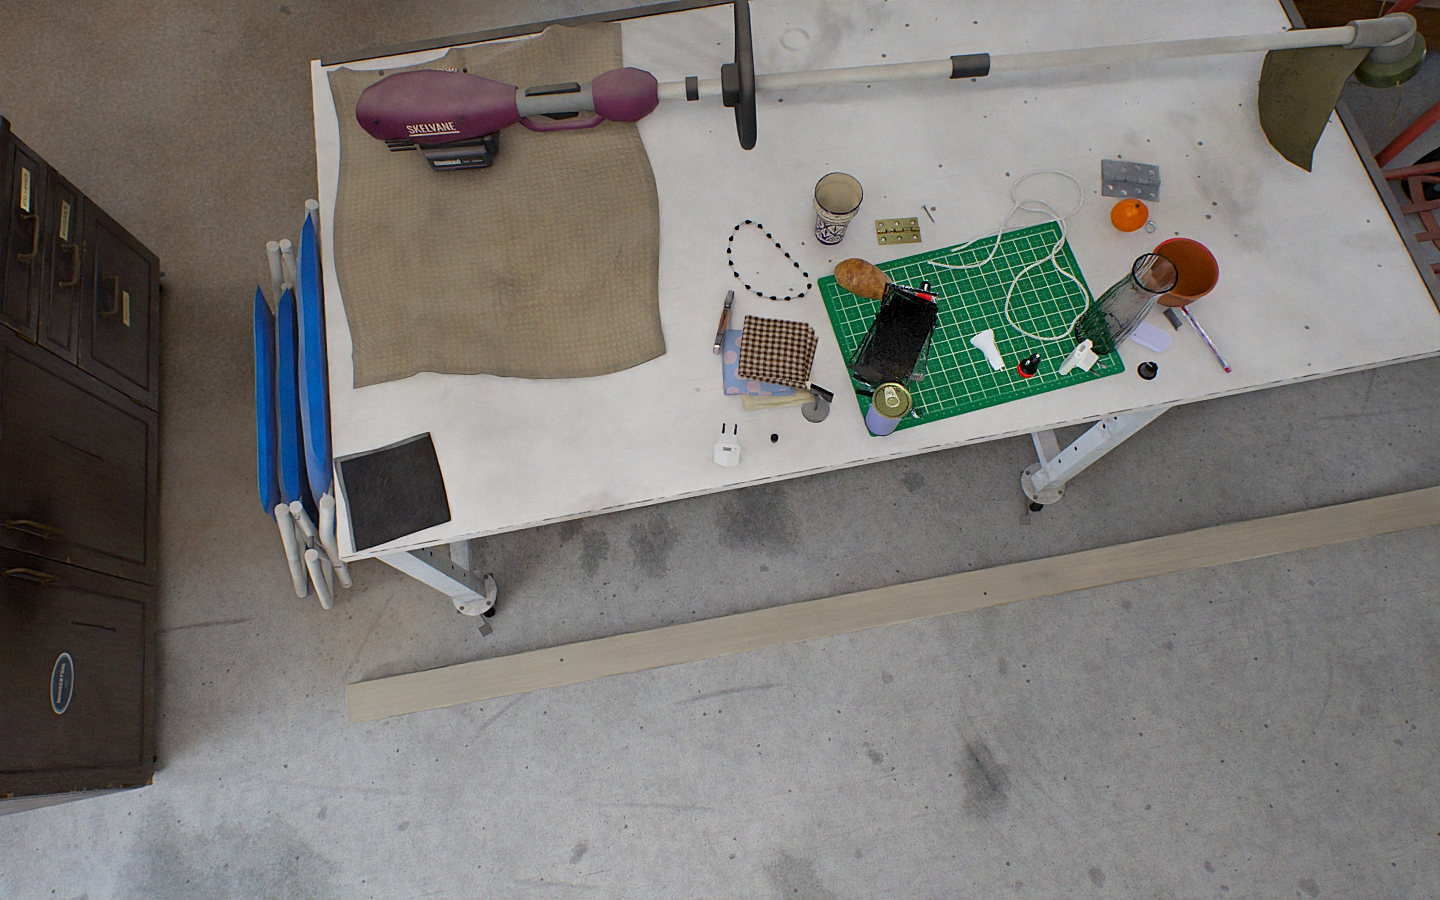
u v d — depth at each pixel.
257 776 1.962
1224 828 1.916
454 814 1.935
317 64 1.647
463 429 1.409
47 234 1.881
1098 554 2.076
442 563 1.682
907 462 2.192
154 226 2.425
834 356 1.447
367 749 1.980
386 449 1.392
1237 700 2.003
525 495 1.373
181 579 2.107
